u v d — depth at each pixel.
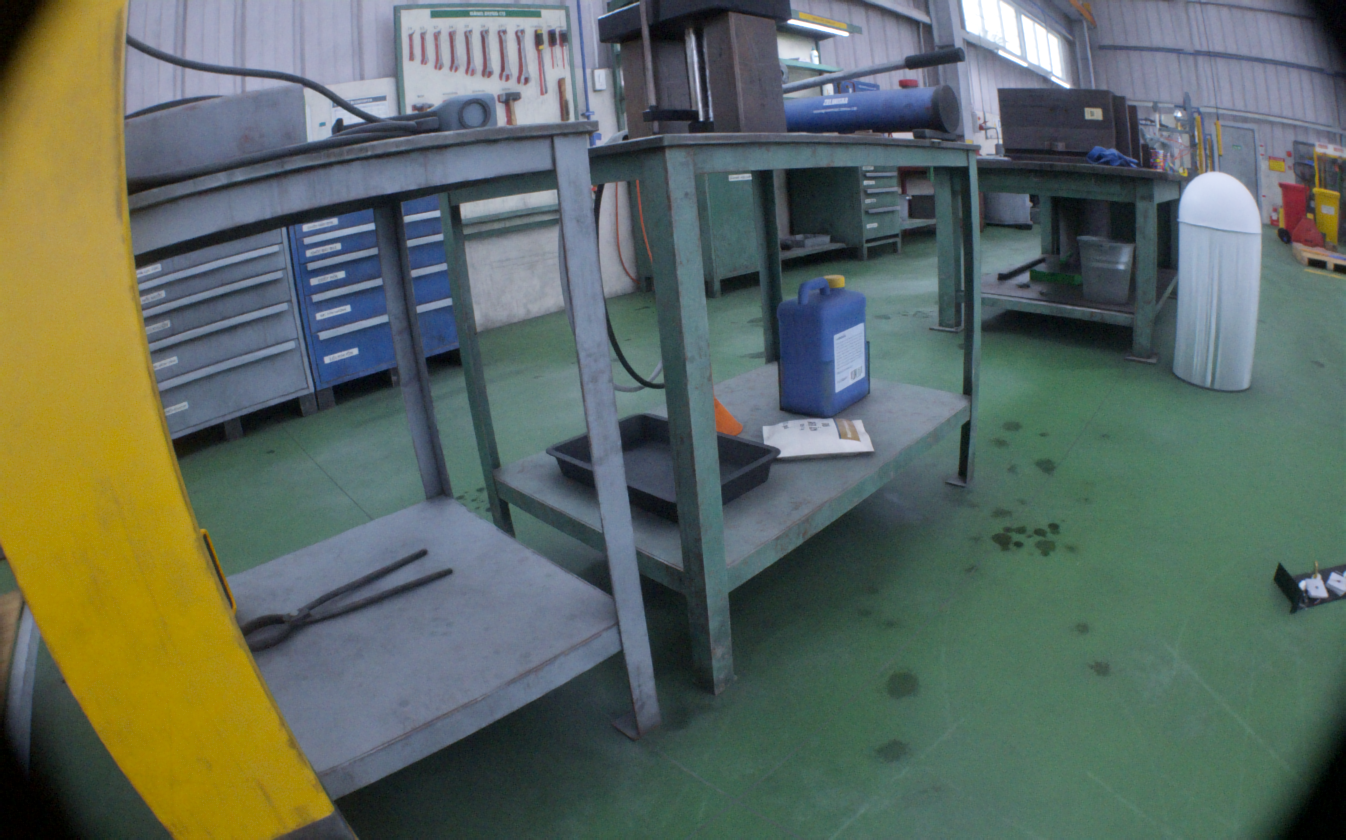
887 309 3.247
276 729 0.359
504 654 0.752
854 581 1.172
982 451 1.615
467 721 0.667
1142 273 2.061
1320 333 2.293
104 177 0.245
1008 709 0.801
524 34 3.352
